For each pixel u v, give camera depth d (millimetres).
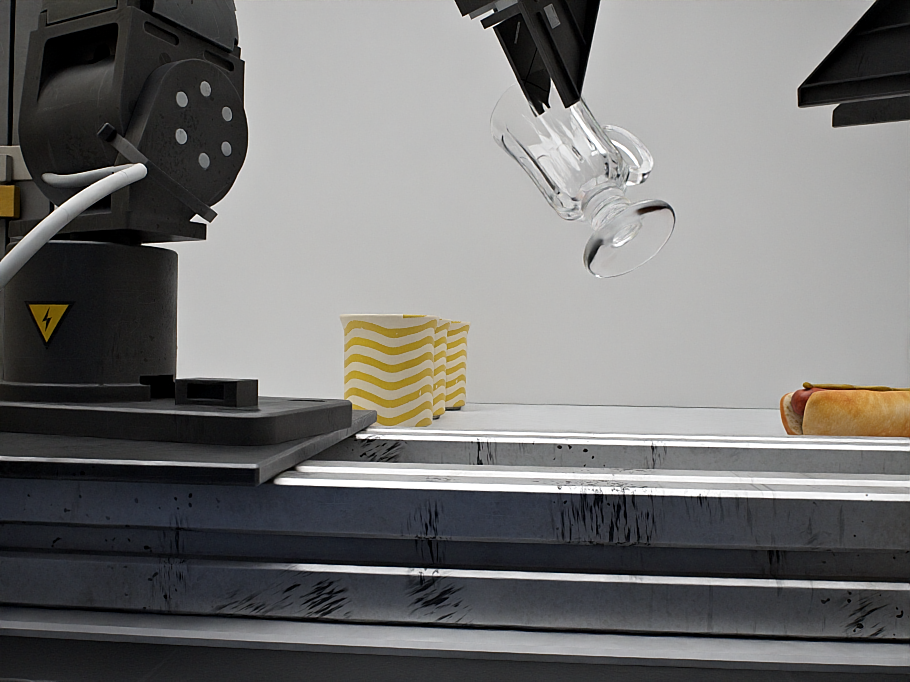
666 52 1103
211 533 256
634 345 1108
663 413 1005
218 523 249
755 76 1095
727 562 245
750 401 1097
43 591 253
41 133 328
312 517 247
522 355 1119
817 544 236
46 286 303
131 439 283
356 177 1134
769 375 1096
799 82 1090
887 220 1083
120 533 258
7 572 254
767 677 219
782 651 229
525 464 360
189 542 257
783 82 1092
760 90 1094
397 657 230
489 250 1122
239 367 1148
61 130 323
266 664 223
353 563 250
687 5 1101
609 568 247
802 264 1092
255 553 255
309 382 1141
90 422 288
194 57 338
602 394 1112
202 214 321
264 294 1145
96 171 310
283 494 247
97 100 313
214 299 1150
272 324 1144
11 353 310
